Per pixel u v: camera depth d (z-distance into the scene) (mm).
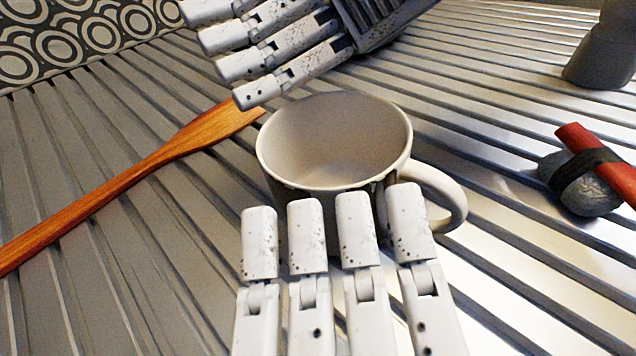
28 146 364
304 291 95
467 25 433
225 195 246
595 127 249
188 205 243
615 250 176
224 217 229
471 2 499
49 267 215
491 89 315
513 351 145
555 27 393
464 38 403
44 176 296
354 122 207
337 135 220
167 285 194
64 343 175
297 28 171
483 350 147
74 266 213
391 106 174
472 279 172
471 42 392
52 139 363
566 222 191
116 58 518
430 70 355
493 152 243
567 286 163
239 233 216
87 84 451
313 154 229
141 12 538
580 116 261
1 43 437
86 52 508
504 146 250
